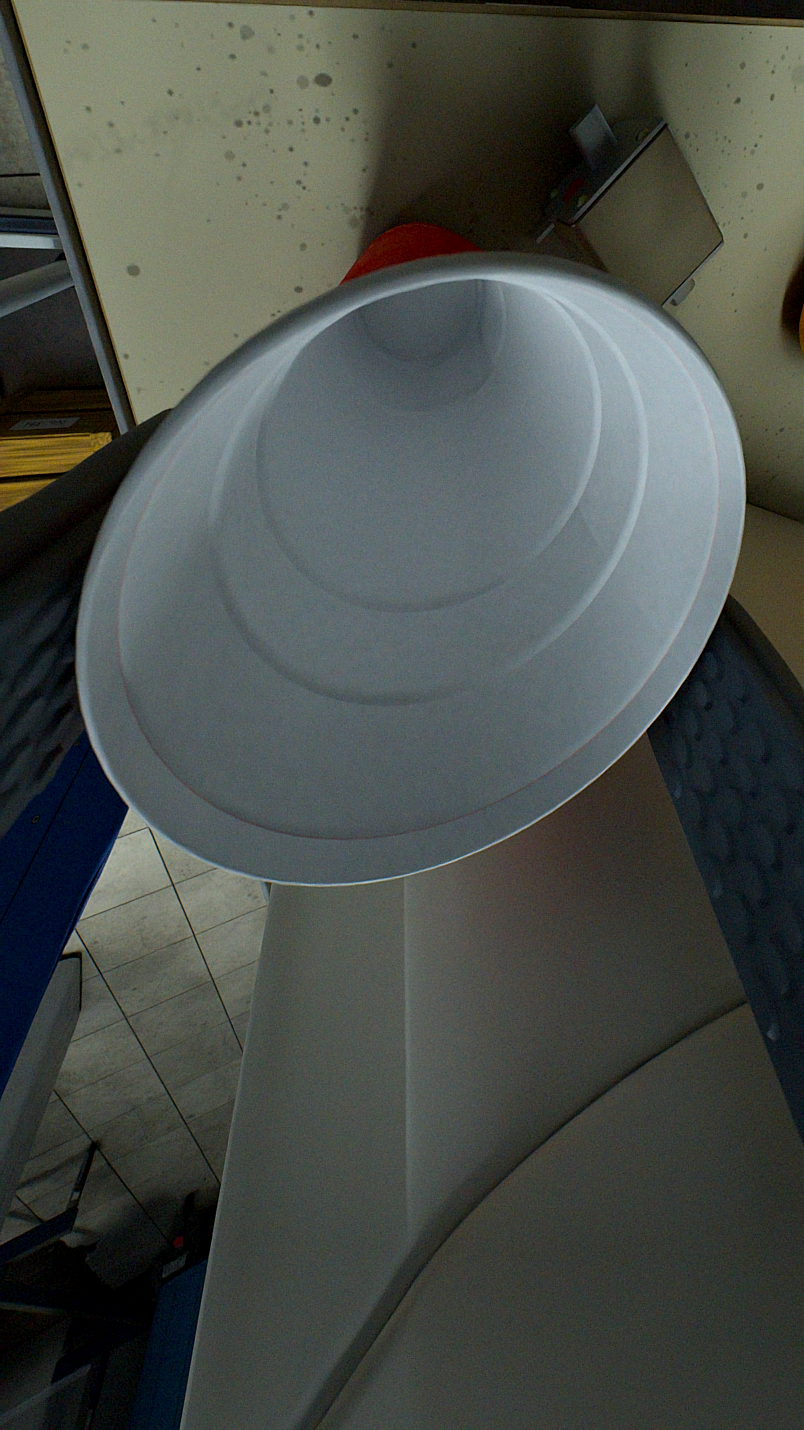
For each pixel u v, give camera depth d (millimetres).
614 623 66
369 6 123
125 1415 1866
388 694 65
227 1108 1890
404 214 139
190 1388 92
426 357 152
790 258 186
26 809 283
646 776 75
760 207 175
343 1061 79
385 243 96
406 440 115
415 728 63
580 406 82
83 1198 1796
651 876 64
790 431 218
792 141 170
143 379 132
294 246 133
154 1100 1735
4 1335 1932
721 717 52
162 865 1396
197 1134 1885
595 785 74
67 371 687
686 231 134
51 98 108
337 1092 78
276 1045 108
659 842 68
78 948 1401
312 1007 97
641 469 66
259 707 53
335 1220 67
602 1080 52
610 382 69
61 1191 1743
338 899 103
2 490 593
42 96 108
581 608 70
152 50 111
